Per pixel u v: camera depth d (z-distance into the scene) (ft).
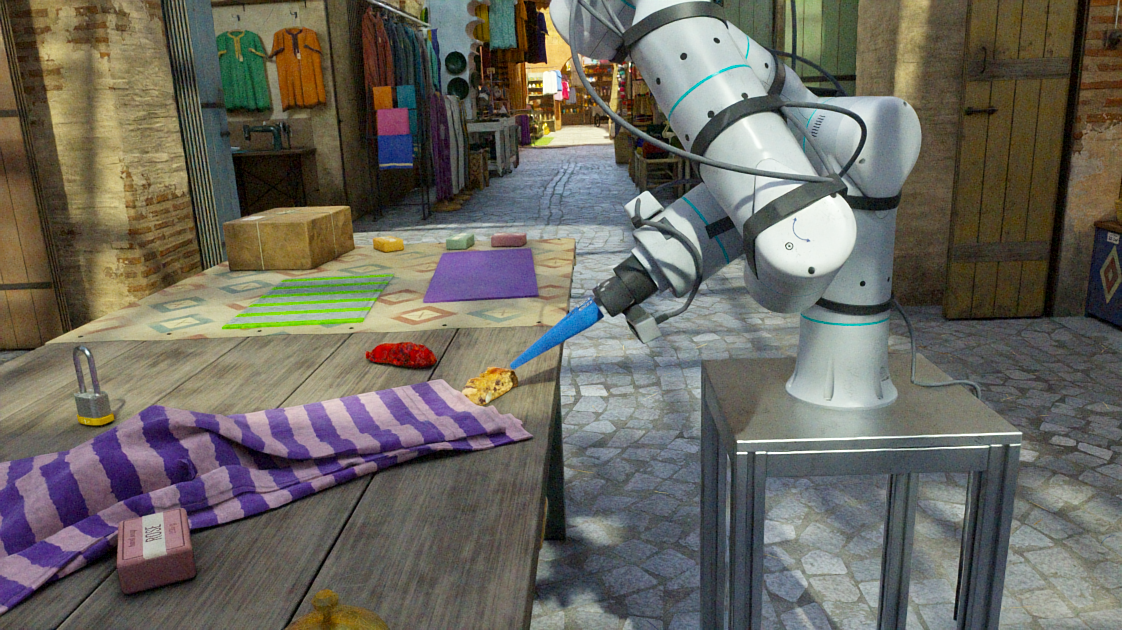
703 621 4.982
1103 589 6.216
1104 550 6.720
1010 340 12.290
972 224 12.956
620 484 8.281
